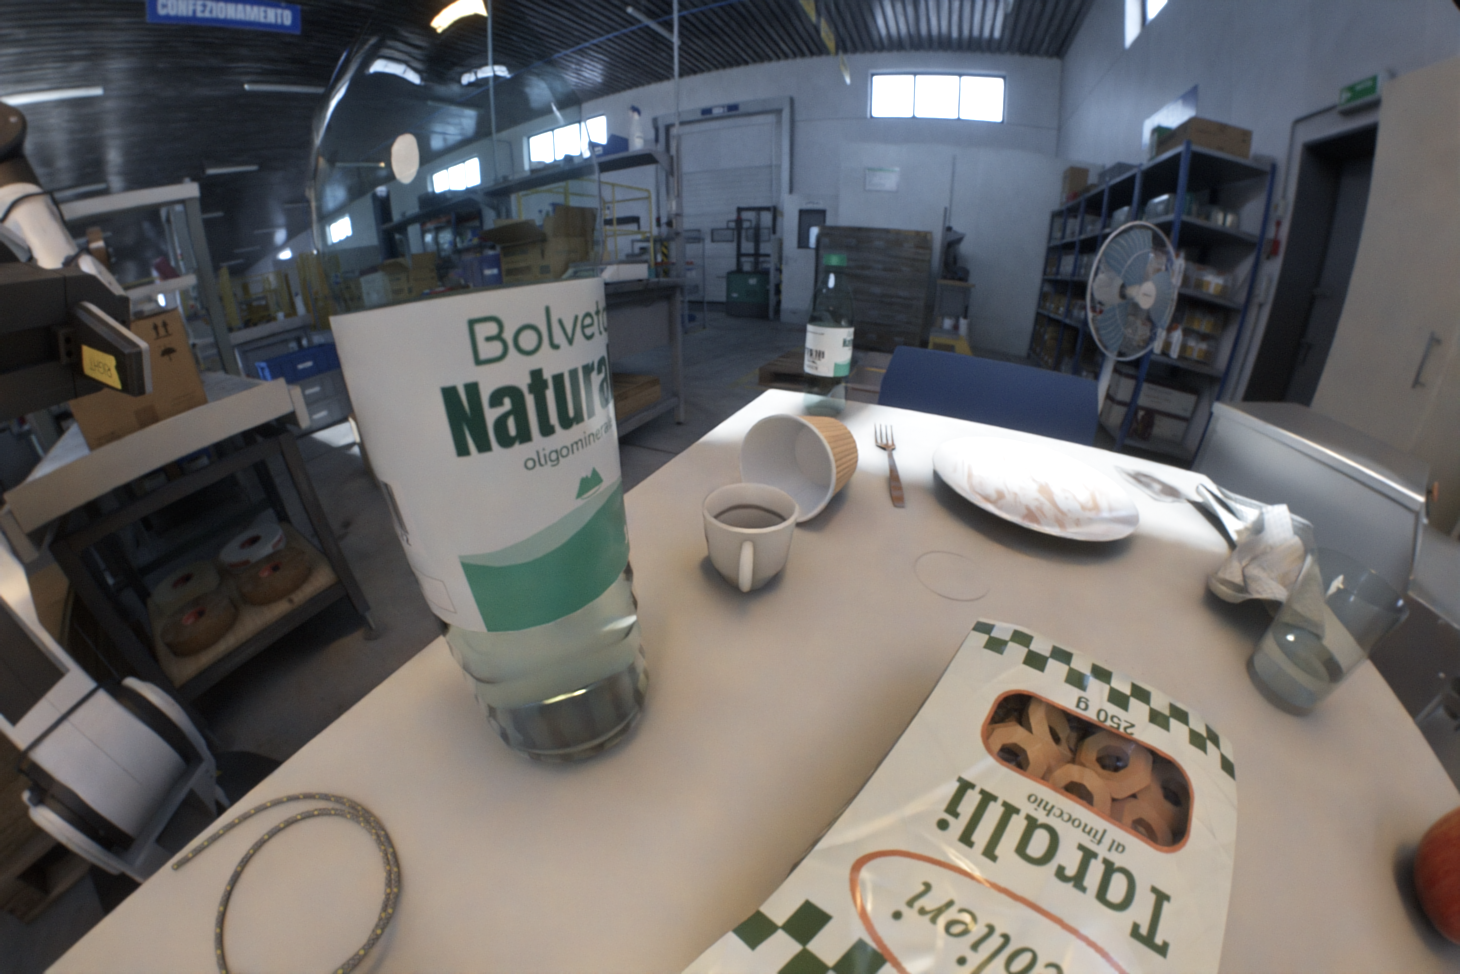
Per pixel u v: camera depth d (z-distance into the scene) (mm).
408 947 106
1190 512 370
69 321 83
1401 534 241
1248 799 123
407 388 94
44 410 703
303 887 114
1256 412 475
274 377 2512
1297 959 57
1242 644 208
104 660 556
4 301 55
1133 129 2899
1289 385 1489
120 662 641
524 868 142
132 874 206
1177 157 1595
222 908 93
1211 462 525
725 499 306
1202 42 1516
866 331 4609
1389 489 255
